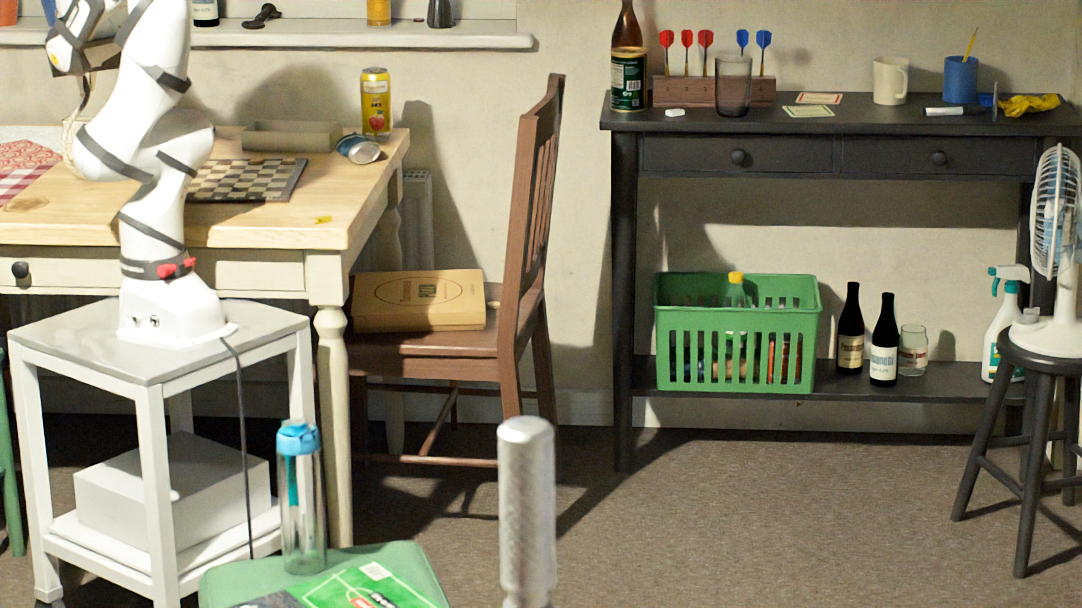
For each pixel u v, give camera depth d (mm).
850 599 3552
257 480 3404
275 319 3320
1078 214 3524
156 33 2998
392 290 3793
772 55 4054
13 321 4318
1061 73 4015
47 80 4211
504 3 4216
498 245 4255
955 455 4188
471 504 3968
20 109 4240
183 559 3263
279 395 4413
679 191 4176
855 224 4167
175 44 3022
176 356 3147
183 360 3129
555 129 3645
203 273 3401
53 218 3389
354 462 4143
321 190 3552
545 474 2077
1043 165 3499
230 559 3294
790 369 4003
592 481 4074
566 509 3941
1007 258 4165
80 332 3265
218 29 4146
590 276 4261
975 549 3746
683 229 4205
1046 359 3545
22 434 3330
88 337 3240
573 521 3885
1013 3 3973
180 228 3226
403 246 4175
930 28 4006
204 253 3388
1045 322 3636
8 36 4138
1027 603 3531
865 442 4262
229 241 3336
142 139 3104
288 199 3484
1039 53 4005
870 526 3850
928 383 4071
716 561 3707
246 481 3242
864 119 3805
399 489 4044
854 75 4054
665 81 3916
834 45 4036
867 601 3544
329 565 2940
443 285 3820
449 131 4173
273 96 4180
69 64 3340
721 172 3873
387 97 3883
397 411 4177
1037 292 3891
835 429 4324
